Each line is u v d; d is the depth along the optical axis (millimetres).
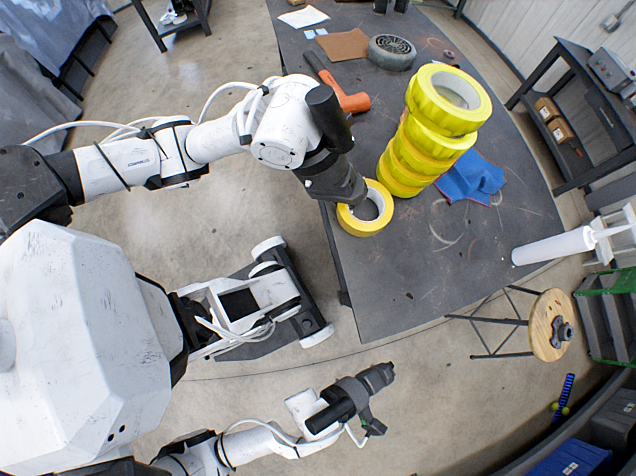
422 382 1172
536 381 1116
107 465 109
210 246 1380
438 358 1207
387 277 490
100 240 226
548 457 685
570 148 1346
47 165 174
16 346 91
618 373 800
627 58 706
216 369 1191
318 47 684
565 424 768
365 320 468
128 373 163
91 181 240
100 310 170
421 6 2243
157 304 304
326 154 305
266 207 1441
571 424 738
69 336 125
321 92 228
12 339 90
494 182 515
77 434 89
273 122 237
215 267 1348
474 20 2051
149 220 1424
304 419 350
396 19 762
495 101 638
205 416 1104
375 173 550
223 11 2185
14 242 116
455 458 1007
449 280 486
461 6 1981
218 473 280
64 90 1624
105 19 2060
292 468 1023
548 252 374
